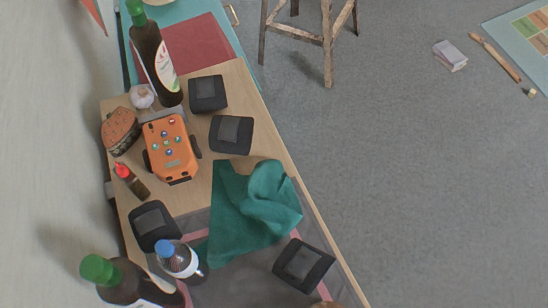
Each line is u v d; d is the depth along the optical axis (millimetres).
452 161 1563
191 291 572
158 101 872
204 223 670
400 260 1271
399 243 1321
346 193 1483
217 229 653
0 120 404
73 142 642
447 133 1664
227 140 745
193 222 670
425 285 1192
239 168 758
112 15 1562
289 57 1996
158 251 469
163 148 722
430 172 1533
